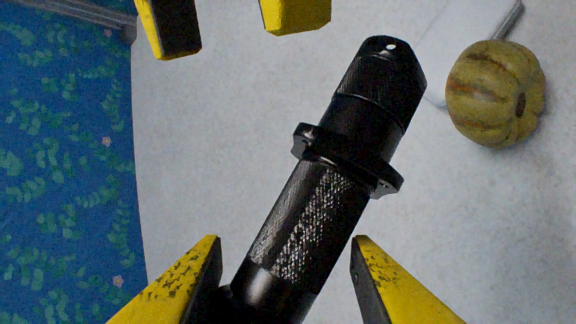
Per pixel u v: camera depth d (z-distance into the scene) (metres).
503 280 0.316
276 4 0.061
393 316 0.076
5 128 0.633
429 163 0.379
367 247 0.111
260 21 0.579
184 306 0.080
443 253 0.361
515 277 0.308
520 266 0.306
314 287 0.104
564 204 0.283
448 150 0.366
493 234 0.328
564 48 0.285
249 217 0.561
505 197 0.323
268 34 0.563
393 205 0.405
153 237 0.763
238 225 0.577
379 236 0.413
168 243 0.719
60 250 0.654
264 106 0.556
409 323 0.073
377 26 0.432
